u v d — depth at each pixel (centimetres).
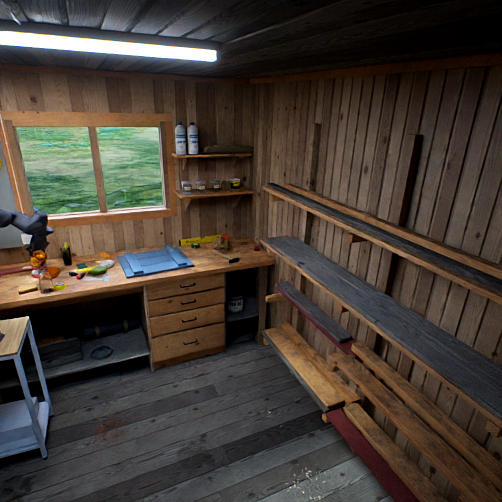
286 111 262.3
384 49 129.6
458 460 139.6
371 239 157.1
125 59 189.0
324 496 208.8
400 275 184.1
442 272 126.9
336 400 216.3
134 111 280.6
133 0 75.8
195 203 328.7
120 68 245.3
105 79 265.1
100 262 283.9
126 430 246.3
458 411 163.8
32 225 230.4
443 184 154.8
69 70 252.4
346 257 222.2
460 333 157.3
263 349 332.4
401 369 192.8
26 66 241.8
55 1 78.6
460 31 96.0
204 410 264.4
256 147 315.6
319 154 234.1
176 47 120.1
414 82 161.7
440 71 148.9
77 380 288.5
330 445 240.4
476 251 145.4
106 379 290.6
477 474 134.5
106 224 302.5
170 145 300.1
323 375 240.6
